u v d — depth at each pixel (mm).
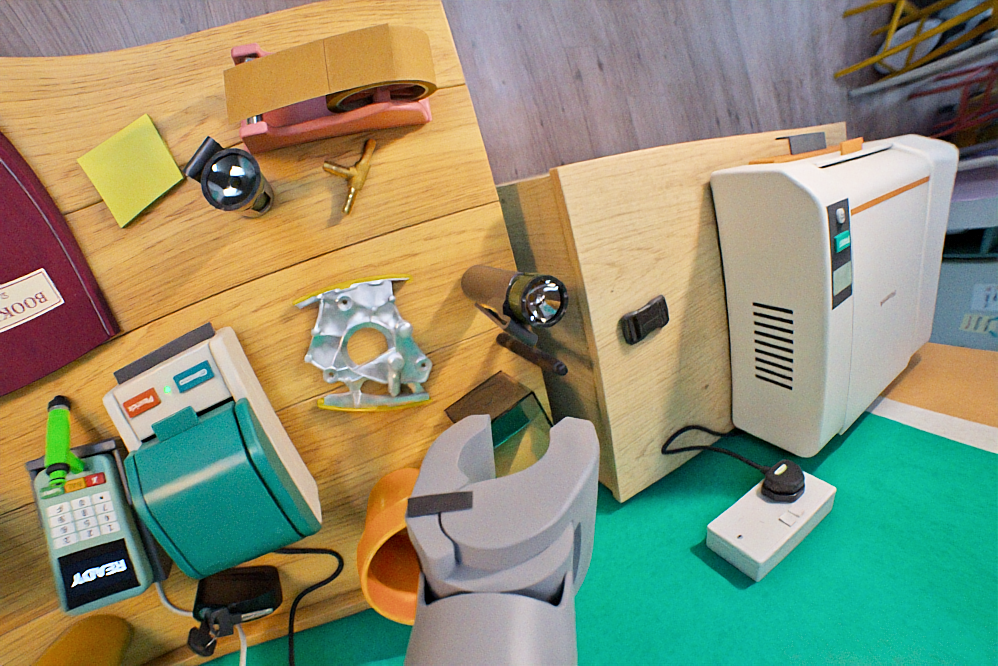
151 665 400
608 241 443
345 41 282
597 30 1230
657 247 468
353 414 446
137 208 322
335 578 474
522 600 142
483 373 489
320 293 401
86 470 318
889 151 451
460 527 167
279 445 366
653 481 540
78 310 311
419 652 128
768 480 417
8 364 296
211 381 331
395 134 406
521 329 341
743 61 1483
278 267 393
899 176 410
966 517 341
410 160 417
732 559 389
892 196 406
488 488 189
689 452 556
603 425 505
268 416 380
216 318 380
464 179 439
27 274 289
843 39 1720
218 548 303
